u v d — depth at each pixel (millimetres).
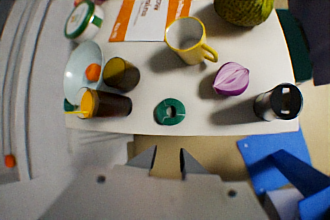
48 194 487
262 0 188
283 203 549
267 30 261
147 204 62
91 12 425
